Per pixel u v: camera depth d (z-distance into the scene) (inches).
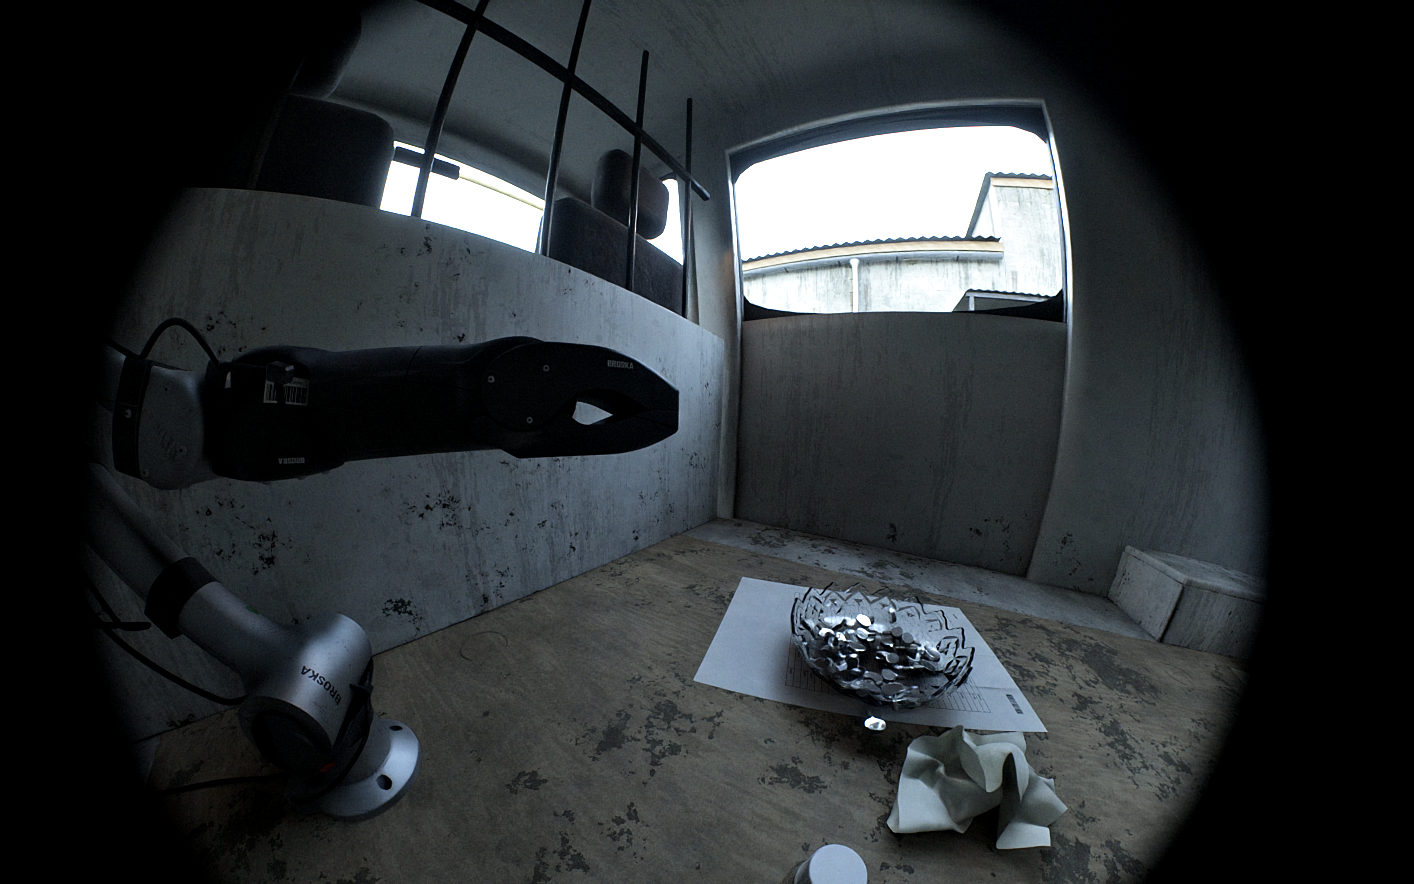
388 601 12.47
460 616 15.85
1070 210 9.80
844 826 6.44
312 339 7.85
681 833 6.73
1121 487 13.93
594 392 7.18
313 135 4.37
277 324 6.51
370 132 6.17
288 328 6.92
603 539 24.49
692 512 34.70
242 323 5.36
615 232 20.12
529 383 5.79
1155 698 5.61
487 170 25.20
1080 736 6.32
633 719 10.94
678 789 8.15
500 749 8.88
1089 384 14.47
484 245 12.48
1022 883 3.02
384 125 6.50
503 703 10.97
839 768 8.44
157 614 2.37
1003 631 14.40
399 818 5.54
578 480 21.51
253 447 3.46
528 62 13.88
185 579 3.13
